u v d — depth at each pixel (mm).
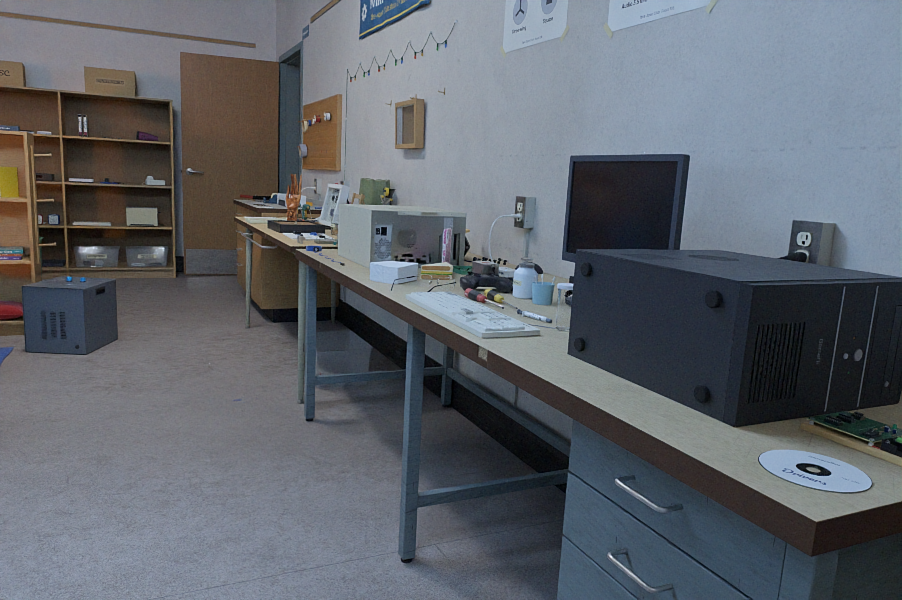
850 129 1409
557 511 2233
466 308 1603
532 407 2578
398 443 2733
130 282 6088
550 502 2294
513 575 1857
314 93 5459
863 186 1388
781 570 773
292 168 6832
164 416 2895
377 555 1920
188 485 2282
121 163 6427
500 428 2780
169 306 5145
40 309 3699
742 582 824
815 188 1485
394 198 3867
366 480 2388
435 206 3348
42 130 6116
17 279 4270
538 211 2500
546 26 2415
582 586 1124
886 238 1348
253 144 6610
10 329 4068
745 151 1651
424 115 3440
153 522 2035
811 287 948
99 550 1874
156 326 4491
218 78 6398
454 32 3097
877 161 1360
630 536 1010
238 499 2203
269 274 4703
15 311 4060
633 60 2008
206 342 4148
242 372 3576
